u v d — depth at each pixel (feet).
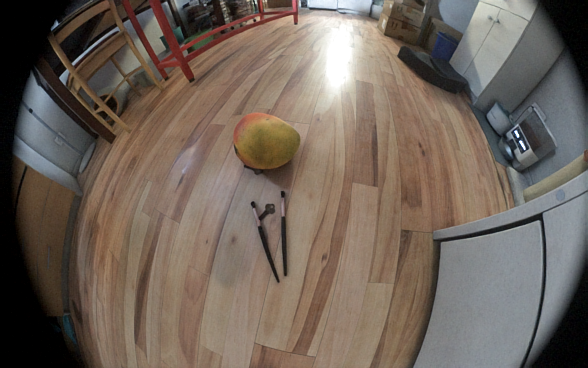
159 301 0.667
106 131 1.273
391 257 0.874
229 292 0.783
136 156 1.274
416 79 1.872
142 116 1.642
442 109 1.566
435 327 0.483
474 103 1.737
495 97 1.319
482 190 1.044
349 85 1.634
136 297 0.625
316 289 0.810
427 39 2.721
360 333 0.658
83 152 1.350
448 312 0.463
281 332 0.678
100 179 1.142
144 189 1.084
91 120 0.897
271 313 0.737
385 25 2.845
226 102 1.534
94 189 1.065
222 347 0.583
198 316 0.675
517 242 0.231
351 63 1.926
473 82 1.611
